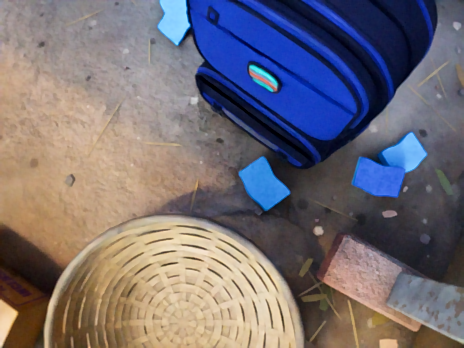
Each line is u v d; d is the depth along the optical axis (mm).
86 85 685
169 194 635
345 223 626
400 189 641
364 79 301
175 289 595
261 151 656
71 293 487
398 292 504
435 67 706
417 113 679
